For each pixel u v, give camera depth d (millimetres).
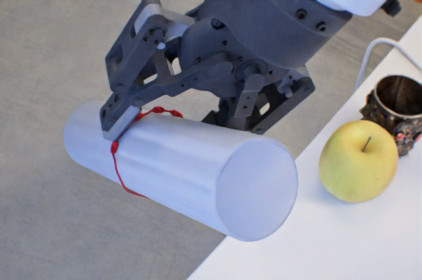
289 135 1655
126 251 1410
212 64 377
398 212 617
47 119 1650
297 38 348
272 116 441
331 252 584
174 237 1441
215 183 326
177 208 374
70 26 1895
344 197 603
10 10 1935
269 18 341
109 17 1929
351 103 710
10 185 1508
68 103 1691
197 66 381
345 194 598
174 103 1709
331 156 590
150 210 1485
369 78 739
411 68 755
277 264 574
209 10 362
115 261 1392
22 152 1576
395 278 568
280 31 344
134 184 417
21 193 1495
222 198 330
